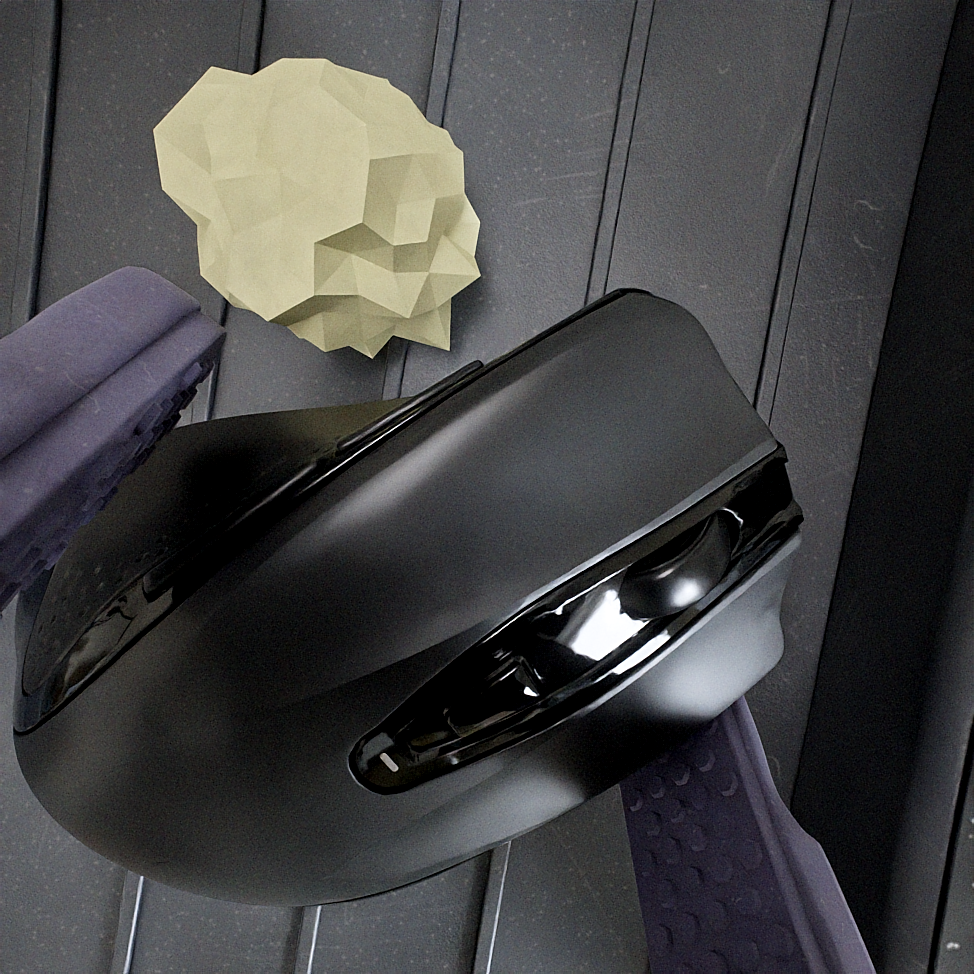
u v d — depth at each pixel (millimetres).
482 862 139
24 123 129
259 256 95
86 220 130
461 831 73
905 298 126
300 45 128
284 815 63
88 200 130
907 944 101
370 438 59
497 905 138
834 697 127
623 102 127
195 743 59
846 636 127
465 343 132
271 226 93
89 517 55
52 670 63
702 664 75
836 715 126
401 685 60
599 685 68
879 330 132
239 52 127
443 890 139
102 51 128
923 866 100
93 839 68
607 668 68
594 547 62
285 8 128
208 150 97
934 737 100
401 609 59
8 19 128
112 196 130
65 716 61
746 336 132
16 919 140
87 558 70
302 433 73
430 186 92
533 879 139
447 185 96
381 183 86
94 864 139
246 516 59
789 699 137
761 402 131
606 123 129
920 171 129
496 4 128
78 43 128
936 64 129
